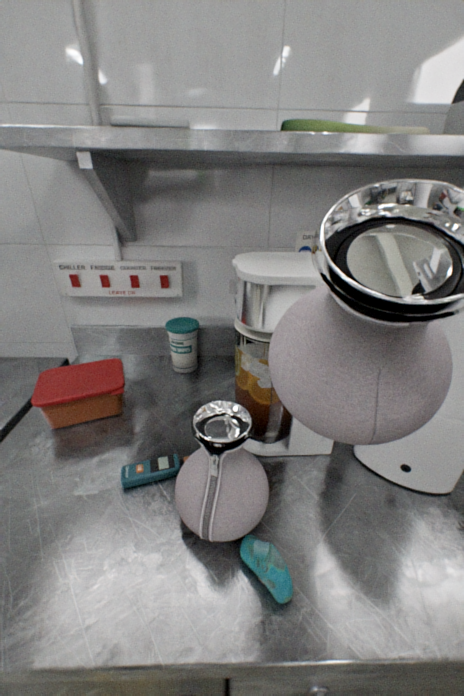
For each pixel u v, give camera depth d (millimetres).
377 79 630
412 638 346
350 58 613
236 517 400
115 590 382
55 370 682
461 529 459
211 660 327
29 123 653
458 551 431
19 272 810
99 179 536
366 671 340
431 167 684
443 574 404
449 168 702
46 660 325
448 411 441
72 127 448
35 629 348
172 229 765
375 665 330
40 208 735
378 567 411
